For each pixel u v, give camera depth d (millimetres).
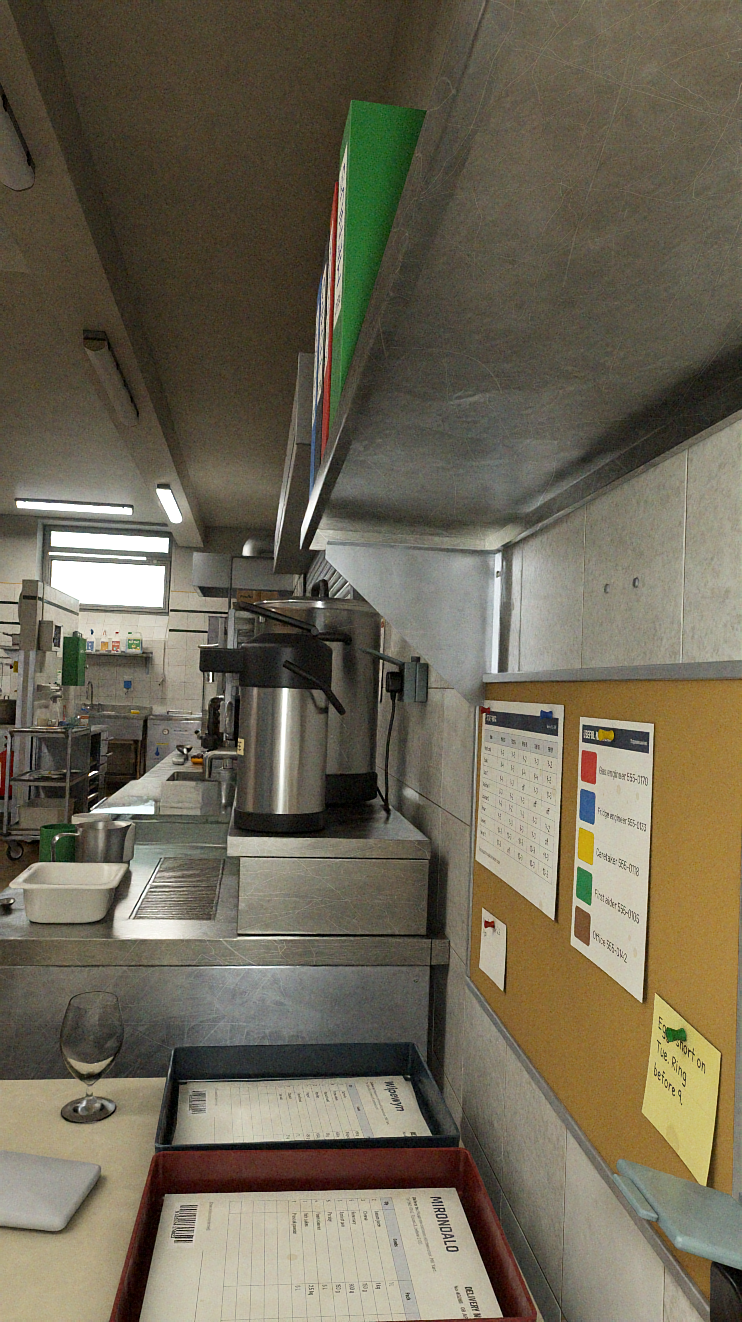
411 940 1323
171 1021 1277
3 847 6421
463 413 661
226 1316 698
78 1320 712
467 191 369
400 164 757
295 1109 1060
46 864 1460
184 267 3914
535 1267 902
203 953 1285
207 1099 1077
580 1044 766
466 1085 1204
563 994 812
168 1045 1276
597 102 311
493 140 334
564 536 905
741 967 517
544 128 326
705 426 610
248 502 8889
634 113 316
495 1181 1052
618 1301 707
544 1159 889
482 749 1126
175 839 2320
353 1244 795
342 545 1108
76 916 1332
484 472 835
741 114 314
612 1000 704
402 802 1797
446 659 1123
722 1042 541
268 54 2575
